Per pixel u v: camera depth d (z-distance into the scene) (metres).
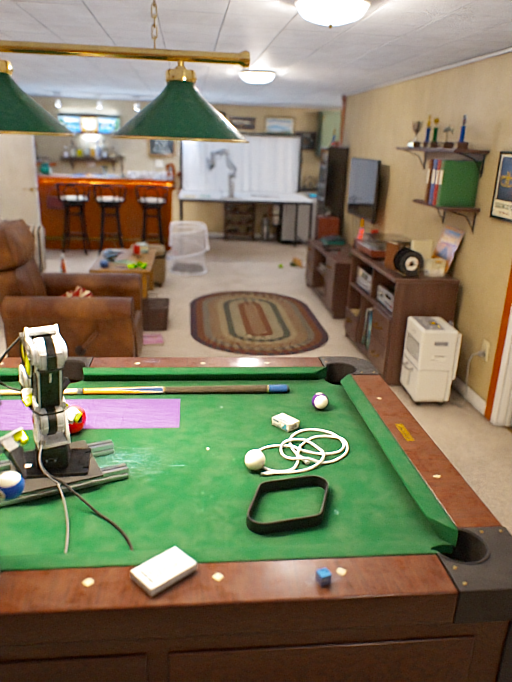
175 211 10.163
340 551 1.247
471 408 3.921
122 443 1.739
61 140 9.607
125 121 9.613
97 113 9.531
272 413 1.968
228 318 5.684
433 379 3.842
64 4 2.811
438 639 1.196
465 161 3.858
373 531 1.385
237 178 9.364
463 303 4.128
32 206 7.898
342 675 1.199
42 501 1.450
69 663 1.116
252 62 4.618
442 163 3.878
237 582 1.148
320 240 6.759
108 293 4.440
